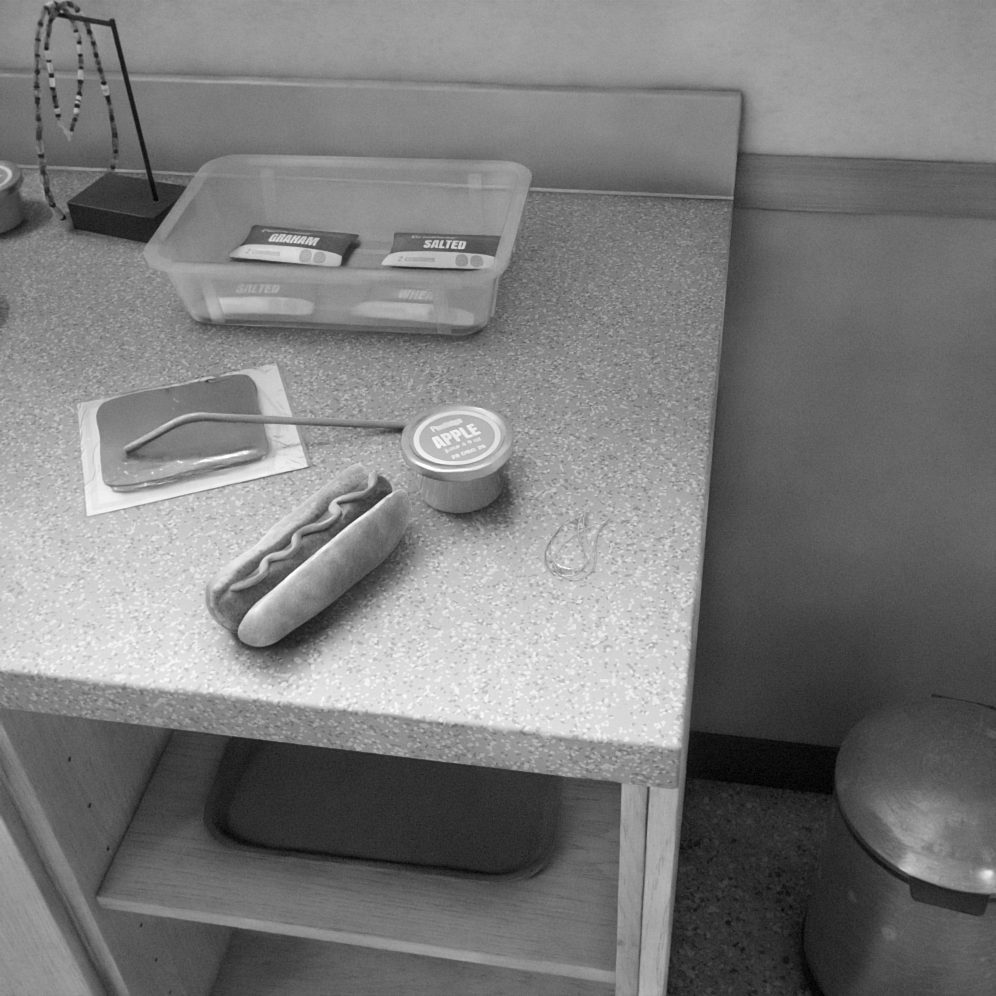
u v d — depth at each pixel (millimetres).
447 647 786
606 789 1170
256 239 1153
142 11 1202
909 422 1346
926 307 1254
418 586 828
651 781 743
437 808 1158
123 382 1018
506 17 1142
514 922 1072
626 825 878
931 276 1231
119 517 893
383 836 1138
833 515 1447
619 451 924
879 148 1159
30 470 938
